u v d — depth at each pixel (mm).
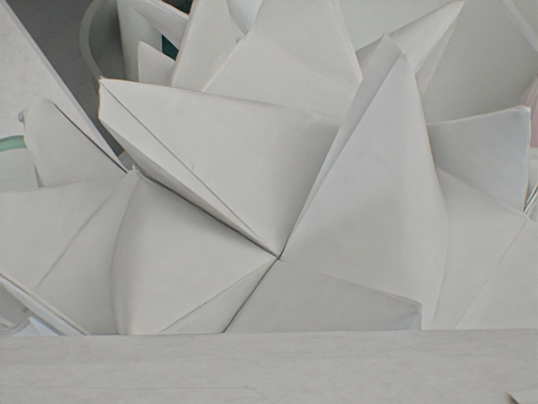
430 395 68
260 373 71
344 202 116
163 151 115
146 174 124
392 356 72
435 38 128
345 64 126
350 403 68
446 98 469
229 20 124
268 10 128
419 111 113
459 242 119
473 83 471
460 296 117
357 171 115
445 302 117
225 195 117
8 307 138
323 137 122
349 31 472
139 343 75
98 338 76
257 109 120
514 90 471
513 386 69
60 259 122
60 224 123
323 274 113
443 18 128
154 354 73
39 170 126
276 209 120
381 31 473
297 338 76
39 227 123
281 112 121
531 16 478
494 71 472
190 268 114
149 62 141
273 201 120
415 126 113
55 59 923
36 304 110
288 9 128
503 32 476
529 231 119
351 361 72
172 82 121
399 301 104
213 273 115
